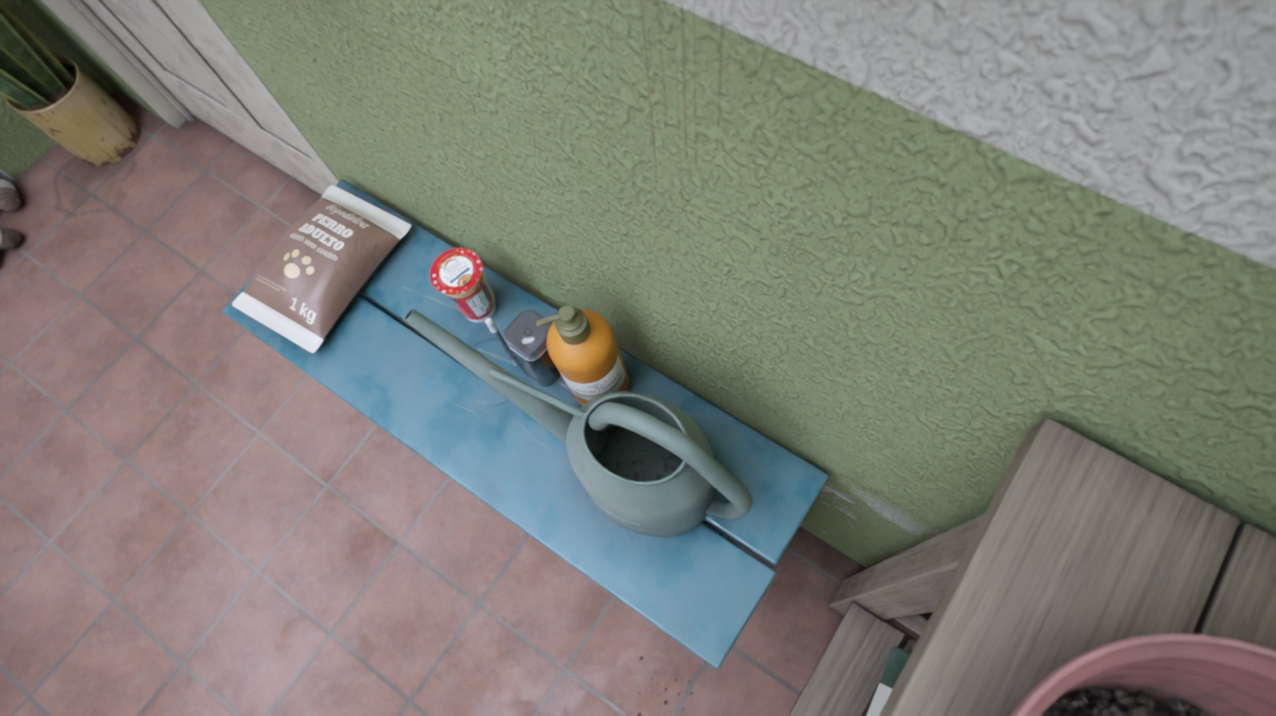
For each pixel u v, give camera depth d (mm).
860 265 519
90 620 1375
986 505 742
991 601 470
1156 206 335
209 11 907
